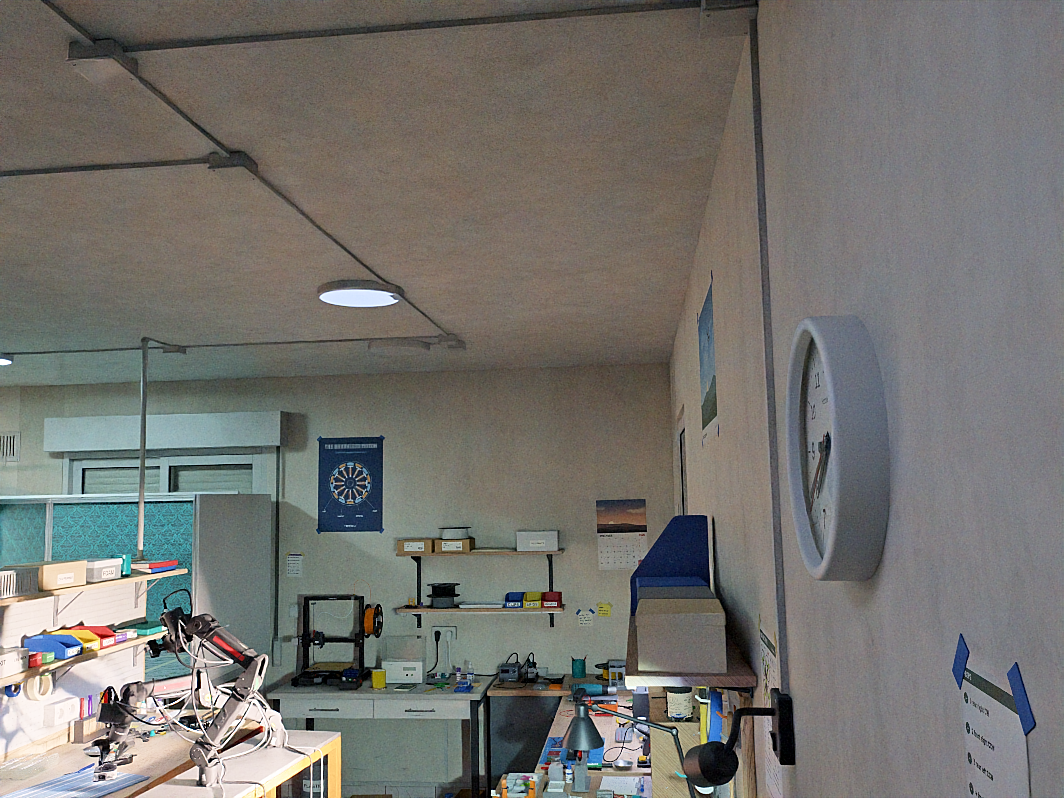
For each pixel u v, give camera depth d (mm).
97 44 1551
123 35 1545
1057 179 453
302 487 5776
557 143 2060
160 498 5753
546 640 5506
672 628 1774
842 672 981
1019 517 511
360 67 1677
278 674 5671
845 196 897
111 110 1839
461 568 5609
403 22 1521
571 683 5162
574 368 5656
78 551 5795
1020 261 499
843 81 890
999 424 535
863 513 782
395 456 5728
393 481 5713
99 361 5075
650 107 1877
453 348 4639
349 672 5152
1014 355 511
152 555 5744
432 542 5435
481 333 4446
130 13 1476
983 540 566
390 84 1749
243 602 5247
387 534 5683
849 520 786
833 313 968
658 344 4886
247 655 2946
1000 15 515
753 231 1575
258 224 2618
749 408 1710
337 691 5077
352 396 5800
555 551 5336
